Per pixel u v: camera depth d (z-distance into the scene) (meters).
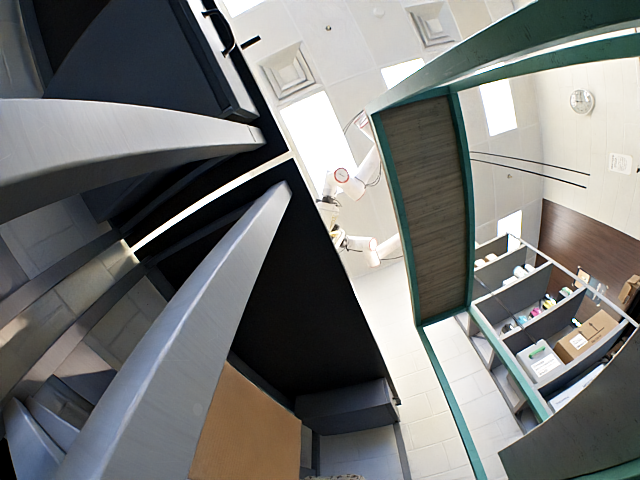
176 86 0.327
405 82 0.265
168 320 0.124
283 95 1.974
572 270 1.997
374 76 1.848
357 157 2.267
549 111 1.597
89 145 0.081
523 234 2.628
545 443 0.154
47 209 0.404
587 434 0.087
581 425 0.100
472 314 0.801
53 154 0.059
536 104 1.727
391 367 1.656
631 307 0.802
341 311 0.797
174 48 0.288
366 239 1.185
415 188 0.639
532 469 0.167
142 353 0.099
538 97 1.654
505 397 0.956
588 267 1.682
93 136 0.084
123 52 0.274
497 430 0.827
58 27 0.272
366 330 0.850
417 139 0.568
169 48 0.287
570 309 0.911
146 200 0.602
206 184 0.582
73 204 0.502
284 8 1.504
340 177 0.959
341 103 2.004
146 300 0.707
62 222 0.452
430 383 1.365
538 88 1.581
